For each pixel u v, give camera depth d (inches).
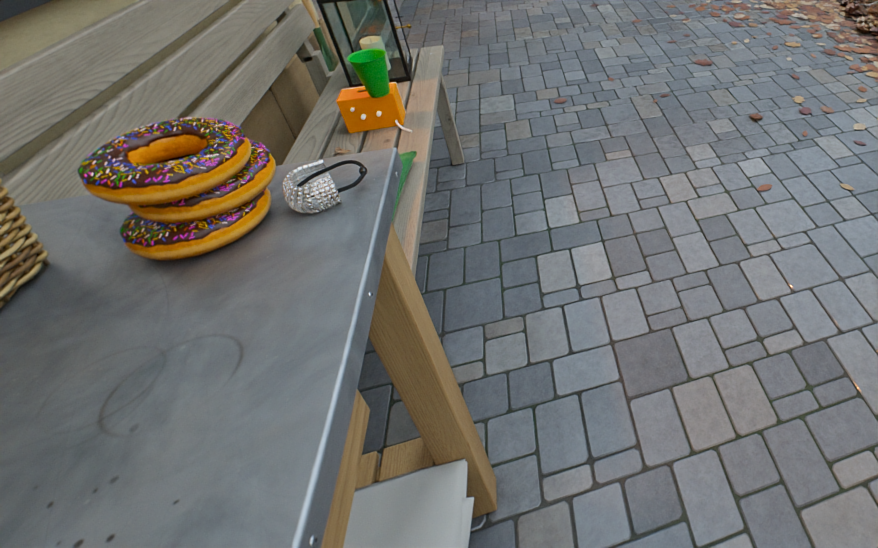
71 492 11.88
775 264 59.64
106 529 11.26
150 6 37.79
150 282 17.00
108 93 36.99
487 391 46.34
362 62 46.24
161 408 13.44
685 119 87.56
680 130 84.52
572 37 119.29
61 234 18.98
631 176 73.96
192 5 42.24
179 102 37.59
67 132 29.57
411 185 43.57
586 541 36.76
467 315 53.45
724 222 65.67
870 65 105.72
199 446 12.62
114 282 17.02
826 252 61.06
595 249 61.66
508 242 62.64
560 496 39.18
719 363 48.77
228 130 18.31
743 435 43.11
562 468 40.91
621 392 46.30
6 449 12.69
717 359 49.13
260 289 16.70
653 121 86.99
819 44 115.13
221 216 18.01
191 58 40.20
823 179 73.21
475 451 34.46
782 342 50.69
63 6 34.89
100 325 15.62
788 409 44.91
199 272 17.34
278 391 13.75
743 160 77.44
